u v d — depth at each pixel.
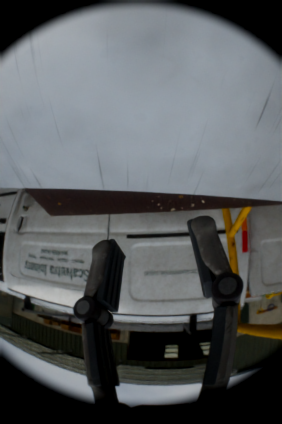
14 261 1.463
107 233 1.426
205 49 0.097
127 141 0.187
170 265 1.270
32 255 1.459
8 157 0.202
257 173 0.211
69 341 5.366
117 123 0.168
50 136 0.179
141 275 1.279
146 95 0.141
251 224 1.389
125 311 1.224
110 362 0.052
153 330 1.828
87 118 0.163
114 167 0.222
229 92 0.127
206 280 0.062
